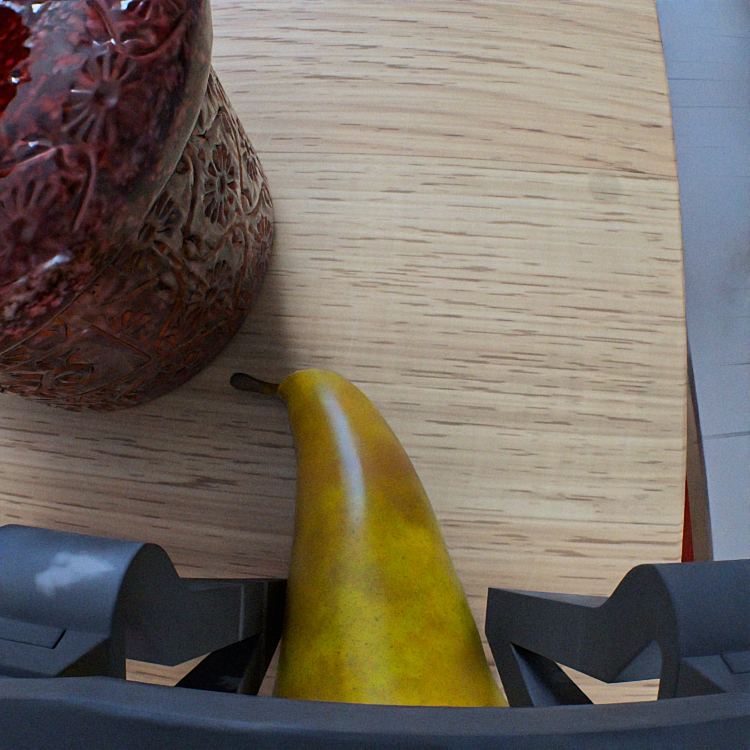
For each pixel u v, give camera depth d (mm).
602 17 178
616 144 170
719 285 209
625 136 170
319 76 181
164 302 127
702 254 211
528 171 170
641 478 153
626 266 163
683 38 228
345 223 172
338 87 180
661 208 165
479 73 177
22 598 61
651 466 153
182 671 153
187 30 91
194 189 117
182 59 90
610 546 151
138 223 94
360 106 178
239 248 146
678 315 159
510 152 172
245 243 150
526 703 102
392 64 180
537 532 153
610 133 171
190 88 93
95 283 105
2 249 81
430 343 164
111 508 163
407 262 168
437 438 159
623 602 73
